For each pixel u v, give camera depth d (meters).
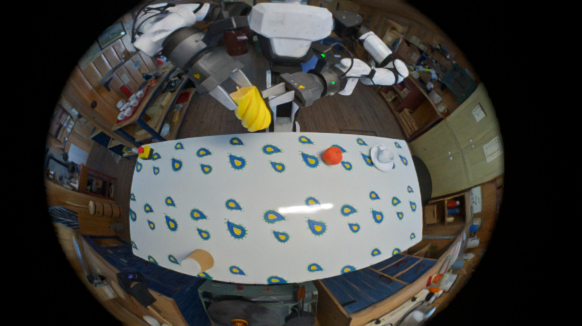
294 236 0.479
